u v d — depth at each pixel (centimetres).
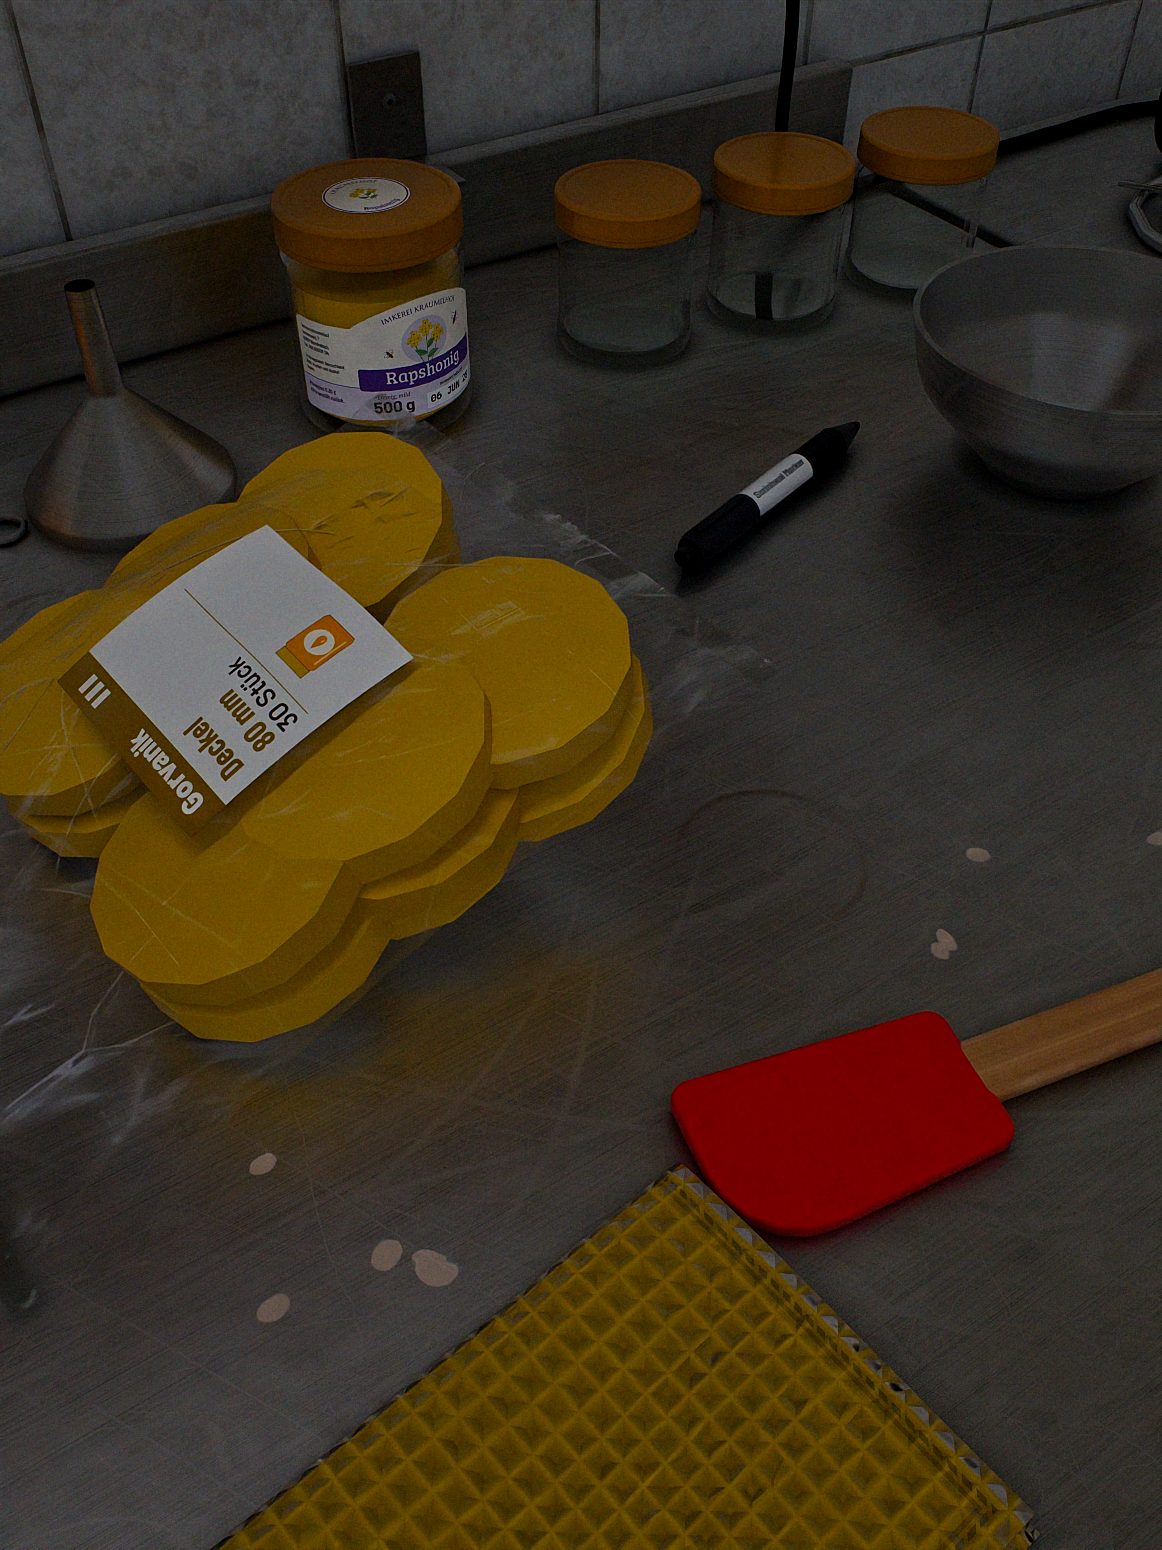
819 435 61.4
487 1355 33.7
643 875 45.1
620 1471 31.7
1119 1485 31.9
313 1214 36.7
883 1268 35.6
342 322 59.8
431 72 70.7
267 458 62.8
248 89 66.2
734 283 75.2
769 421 65.1
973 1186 37.2
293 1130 38.4
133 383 67.6
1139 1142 38.2
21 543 58.1
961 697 51.2
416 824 37.5
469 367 65.1
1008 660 52.7
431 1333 34.4
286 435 64.2
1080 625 54.2
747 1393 32.7
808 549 57.8
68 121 62.7
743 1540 30.5
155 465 57.6
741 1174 36.6
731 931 43.4
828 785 48.0
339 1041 40.5
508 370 68.5
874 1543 30.4
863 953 42.8
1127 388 63.5
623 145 77.0
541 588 42.4
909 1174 36.7
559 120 76.4
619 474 61.9
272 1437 32.7
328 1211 36.7
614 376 68.0
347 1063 40.0
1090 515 59.6
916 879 44.9
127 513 57.2
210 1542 31.1
